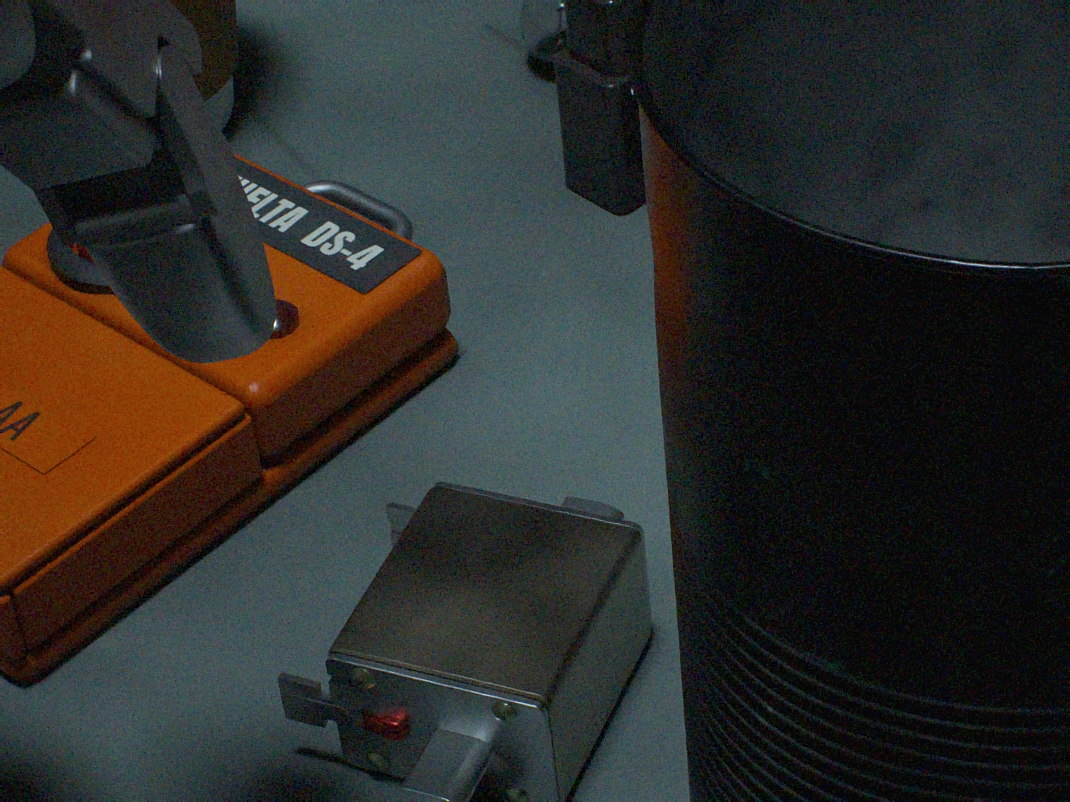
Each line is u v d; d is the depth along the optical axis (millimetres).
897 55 430
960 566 365
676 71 398
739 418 373
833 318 348
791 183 435
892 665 381
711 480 388
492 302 657
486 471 614
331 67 735
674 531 416
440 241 676
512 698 522
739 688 410
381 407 626
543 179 691
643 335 644
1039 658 373
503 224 679
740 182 427
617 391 630
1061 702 378
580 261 666
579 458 615
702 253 362
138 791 553
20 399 598
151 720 567
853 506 366
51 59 407
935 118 438
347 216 636
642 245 668
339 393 613
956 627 372
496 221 680
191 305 447
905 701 385
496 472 613
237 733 562
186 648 581
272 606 588
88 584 576
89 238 442
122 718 568
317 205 640
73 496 574
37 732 567
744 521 385
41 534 566
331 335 607
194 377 599
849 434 359
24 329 616
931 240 453
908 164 443
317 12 755
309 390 605
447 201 688
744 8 409
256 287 452
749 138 424
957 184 447
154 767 557
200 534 597
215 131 441
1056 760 386
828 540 373
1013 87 435
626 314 650
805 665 392
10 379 603
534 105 715
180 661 579
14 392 600
